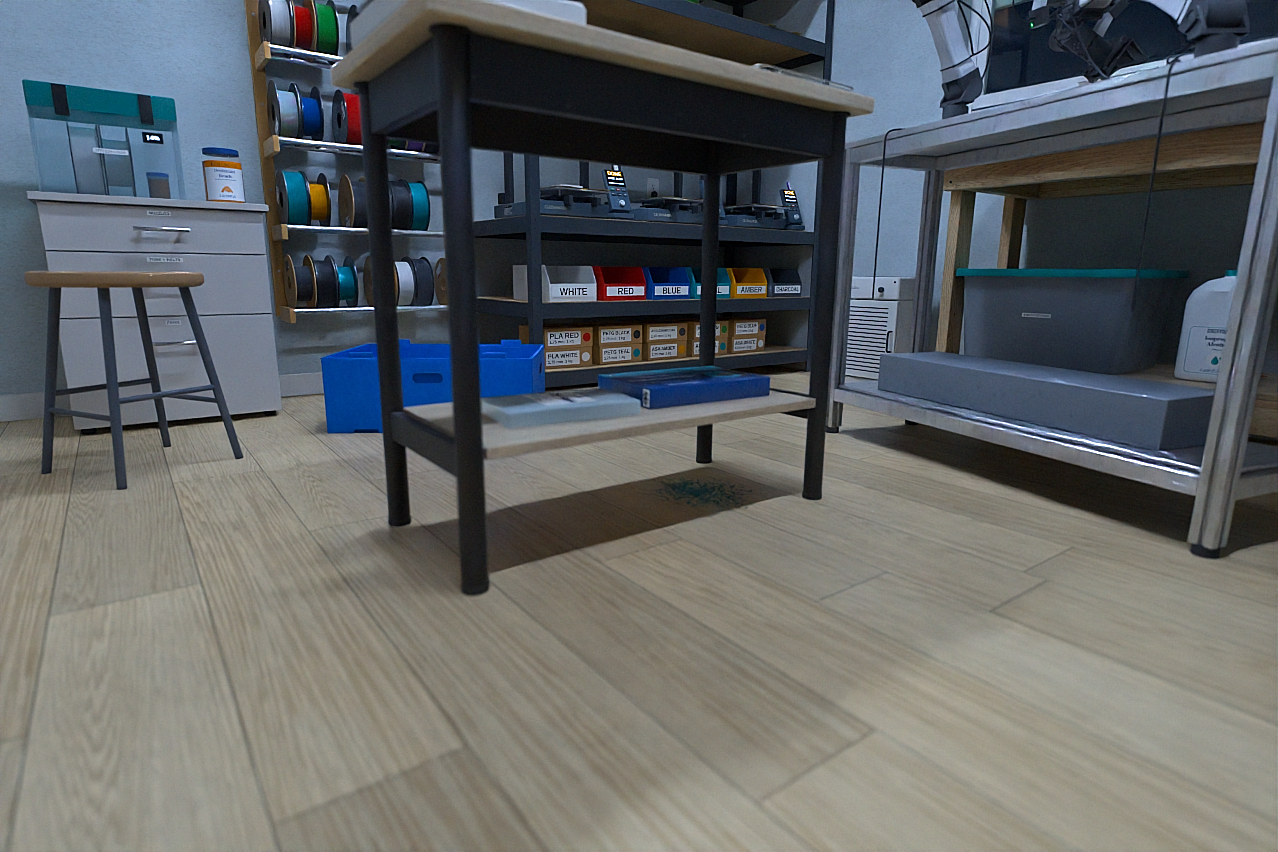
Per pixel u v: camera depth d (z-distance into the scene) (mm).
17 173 2079
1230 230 2101
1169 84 1195
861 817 622
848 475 1672
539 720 752
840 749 711
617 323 2885
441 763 685
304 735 724
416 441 1163
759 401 1401
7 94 2037
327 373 2005
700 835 601
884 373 1965
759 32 2863
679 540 1258
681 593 1051
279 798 638
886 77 2940
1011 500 1499
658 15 2744
